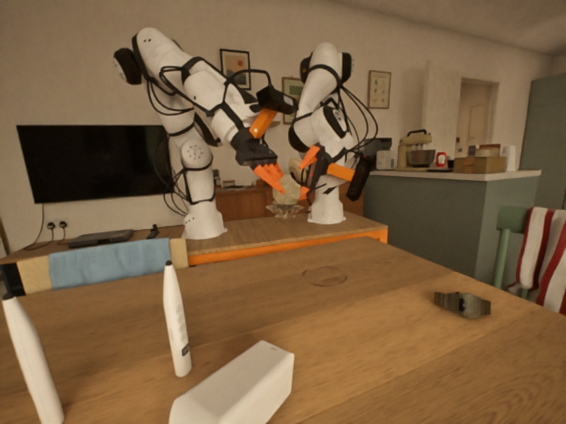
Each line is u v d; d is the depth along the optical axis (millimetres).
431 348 339
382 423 244
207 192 910
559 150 3388
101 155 1762
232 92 623
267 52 2150
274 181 483
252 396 212
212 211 937
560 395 260
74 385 301
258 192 1910
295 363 325
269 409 236
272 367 252
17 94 1608
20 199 1716
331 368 315
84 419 258
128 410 268
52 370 325
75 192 1745
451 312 416
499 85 3319
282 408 265
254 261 674
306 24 2228
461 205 1568
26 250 1603
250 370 244
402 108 2800
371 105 2627
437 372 300
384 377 298
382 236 998
